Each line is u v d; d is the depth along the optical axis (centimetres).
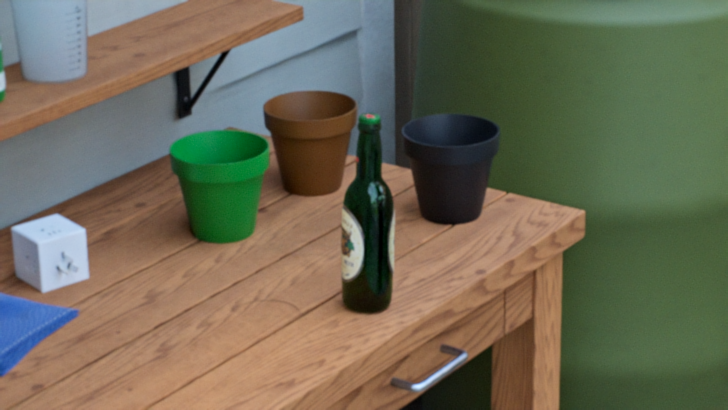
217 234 225.3
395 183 243.3
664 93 248.6
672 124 250.1
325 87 283.7
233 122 267.1
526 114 252.6
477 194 229.2
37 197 237.5
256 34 241.5
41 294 213.4
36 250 212.0
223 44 236.3
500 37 252.1
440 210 229.3
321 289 213.4
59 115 214.5
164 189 242.7
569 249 256.3
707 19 247.6
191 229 228.6
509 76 252.6
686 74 248.6
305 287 214.0
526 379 238.4
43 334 203.0
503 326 228.9
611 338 260.4
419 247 224.0
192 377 194.0
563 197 253.7
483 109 256.5
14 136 231.5
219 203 222.9
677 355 262.6
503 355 239.3
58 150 237.9
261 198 239.3
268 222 231.9
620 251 255.3
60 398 190.1
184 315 207.7
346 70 287.5
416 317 206.3
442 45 261.7
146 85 249.8
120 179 246.2
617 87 248.1
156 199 239.6
